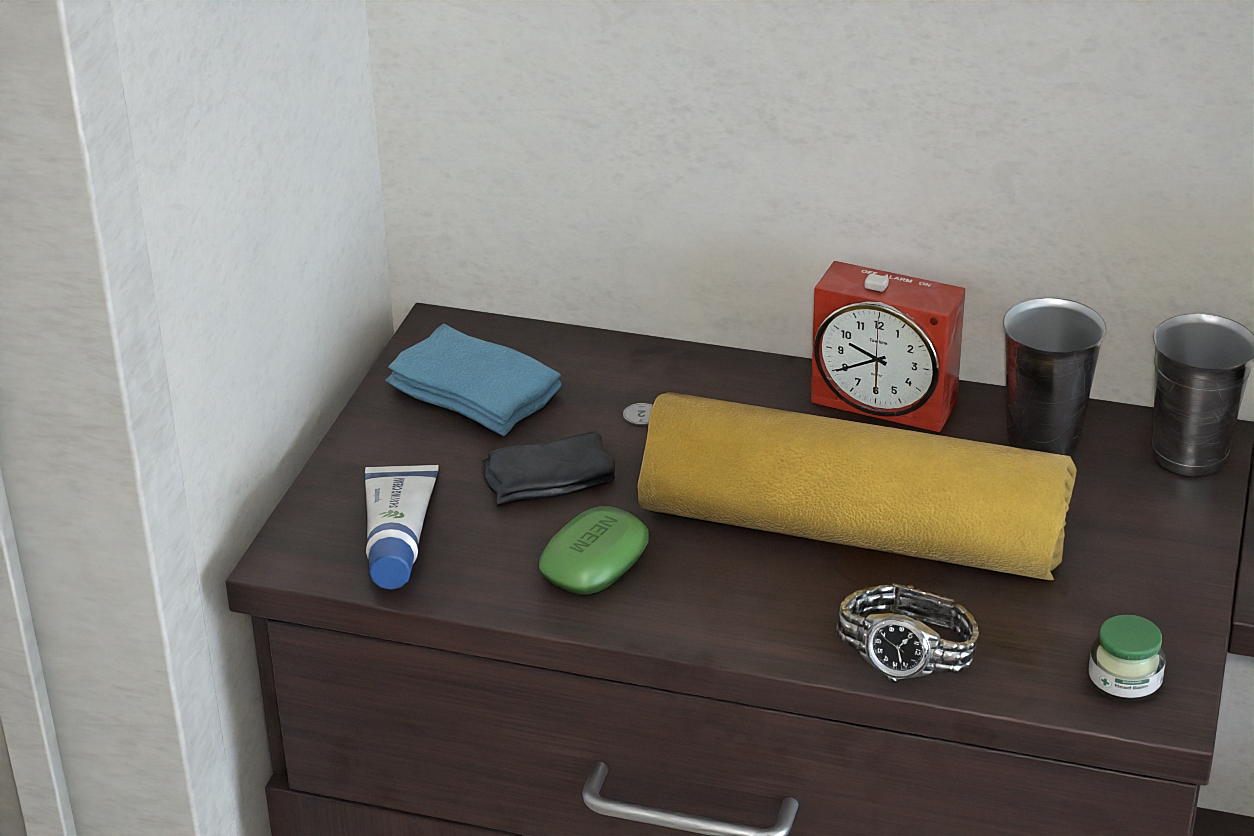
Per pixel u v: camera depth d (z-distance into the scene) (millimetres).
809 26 1525
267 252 1511
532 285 1700
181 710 1433
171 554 1386
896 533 1446
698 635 1418
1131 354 1592
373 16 1614
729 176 1604
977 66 1508
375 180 1677
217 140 1414
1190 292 1554
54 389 1310
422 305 1730
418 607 1444
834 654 1401
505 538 1500
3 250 1265
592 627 1426
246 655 1575
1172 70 1472
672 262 1656
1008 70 1503
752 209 1613
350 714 1506
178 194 1373
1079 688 1373
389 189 1689
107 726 1453
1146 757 1339
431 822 1541
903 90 1532
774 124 1572
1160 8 1451
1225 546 1479
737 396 1626
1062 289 1580
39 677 1439
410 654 1461
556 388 1625
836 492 1449
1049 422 1538
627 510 1521
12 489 1363
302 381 1600
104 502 1347
